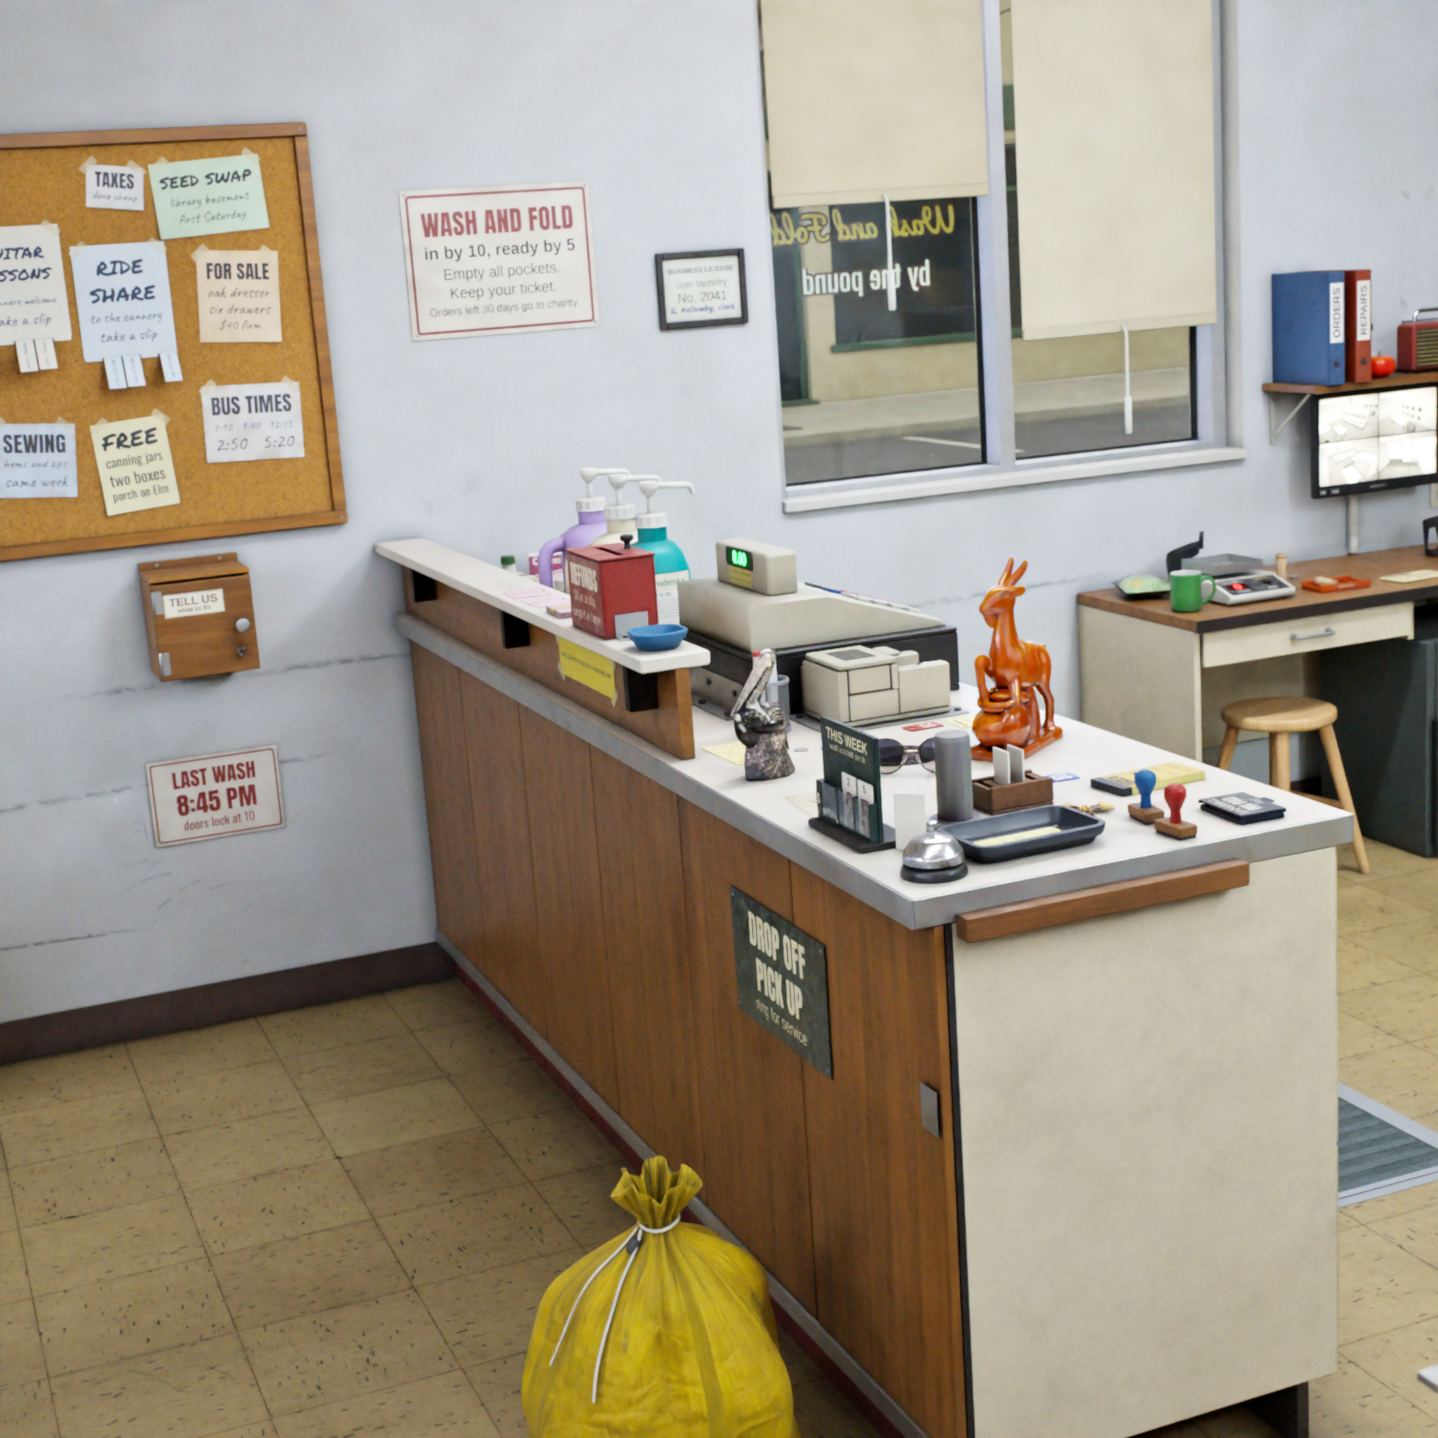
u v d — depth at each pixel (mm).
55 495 4644
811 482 5516
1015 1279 2755
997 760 2971
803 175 5255
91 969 4873
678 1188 2750
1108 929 2714
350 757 5019
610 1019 3940
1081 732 3384
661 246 5092
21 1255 3868
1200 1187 2846
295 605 4905
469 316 4940
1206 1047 2808
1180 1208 2839
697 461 5225
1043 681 3324
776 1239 3286
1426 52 5837
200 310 4693
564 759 3975
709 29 5043
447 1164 4134
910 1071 2737
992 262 5530
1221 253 5785
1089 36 5490
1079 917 2656
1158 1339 2865
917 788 3111
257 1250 3824
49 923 4818
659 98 5026
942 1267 2732
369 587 4965
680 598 3890
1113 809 2911
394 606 4996
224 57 4634
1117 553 5738
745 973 3235
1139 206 5635
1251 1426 3058
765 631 3612
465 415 4981
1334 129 5766
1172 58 5595
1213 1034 2809
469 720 4596
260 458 4800
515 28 4866
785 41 5176
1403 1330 3290
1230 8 5613
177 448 4728
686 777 3277
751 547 3735
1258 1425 3060
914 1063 2722
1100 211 5593
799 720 3587
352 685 4991
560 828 4065
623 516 4229
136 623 4775
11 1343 3546
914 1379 2867
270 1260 3782
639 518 4070
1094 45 5500
